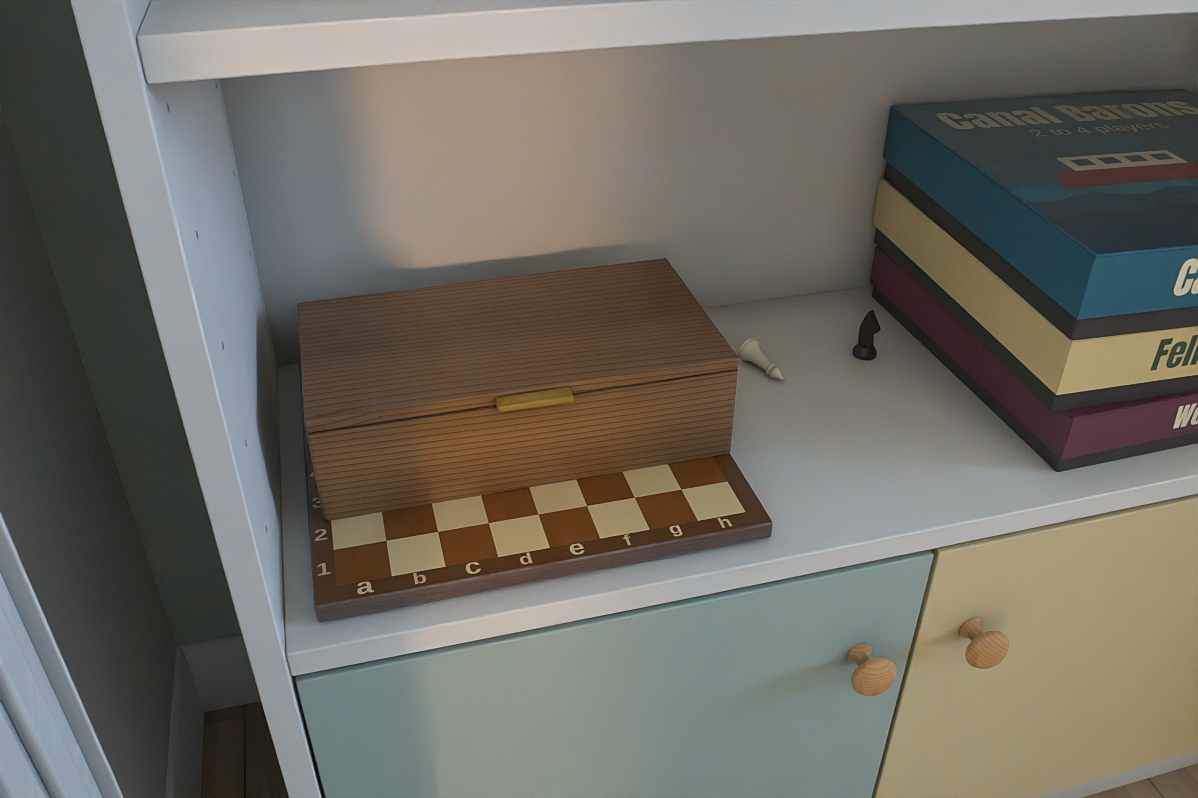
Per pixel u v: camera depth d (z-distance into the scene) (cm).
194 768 101.9
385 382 67.5
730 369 70.5
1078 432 73.7
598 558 66.1
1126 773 102.7
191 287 46.7
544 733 71.2
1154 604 83.4
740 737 77.7
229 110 75.3
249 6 44.7
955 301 83.7
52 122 75.6
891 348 90.4
